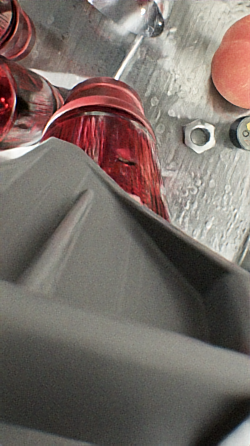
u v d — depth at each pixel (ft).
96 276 0.173
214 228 0.896
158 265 0.202
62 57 0.867
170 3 0.662
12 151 0.870
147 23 0.839
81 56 0.869
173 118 0.883
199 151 0.835
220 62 0.710
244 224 0.899
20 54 0.831
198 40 0.879
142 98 0.878
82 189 0.254
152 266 0.199
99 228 0.214
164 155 0.885
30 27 0.827
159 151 0.884
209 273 0.183
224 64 0.694
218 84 0.750
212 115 0.887
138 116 0.478
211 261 0.182
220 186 0.893
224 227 0.897
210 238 0.897
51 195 0.229
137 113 0.482
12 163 0.222
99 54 0.871
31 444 0.261
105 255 0.191
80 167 0.289
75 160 0.299
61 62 0.868
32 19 0.862
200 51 0.880
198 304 0.183
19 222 0.189
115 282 0.174
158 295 0.177
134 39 0.851
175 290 0.186
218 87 0.765
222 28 0.880
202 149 0.835
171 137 0.884
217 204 0.895
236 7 0.880
